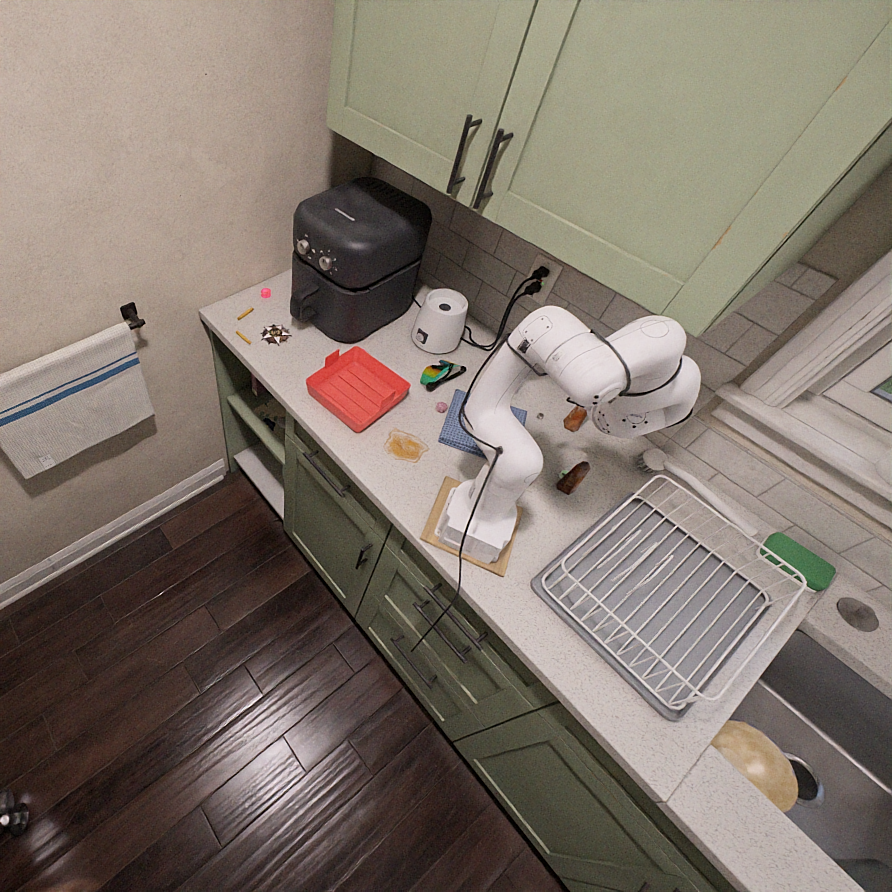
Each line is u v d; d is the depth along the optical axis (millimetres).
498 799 1436
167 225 1250
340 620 1841
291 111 1244
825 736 1026
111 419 1470
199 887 1406
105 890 1401
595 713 863
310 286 1321
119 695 1691
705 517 1086
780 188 588
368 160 1503
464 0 783
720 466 1102
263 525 2067
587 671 902
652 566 1018
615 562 1023
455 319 1285
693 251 693
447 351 1363
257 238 1448
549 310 750
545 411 1260
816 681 997
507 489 879
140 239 1231
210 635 1808
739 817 779
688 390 764
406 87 938
